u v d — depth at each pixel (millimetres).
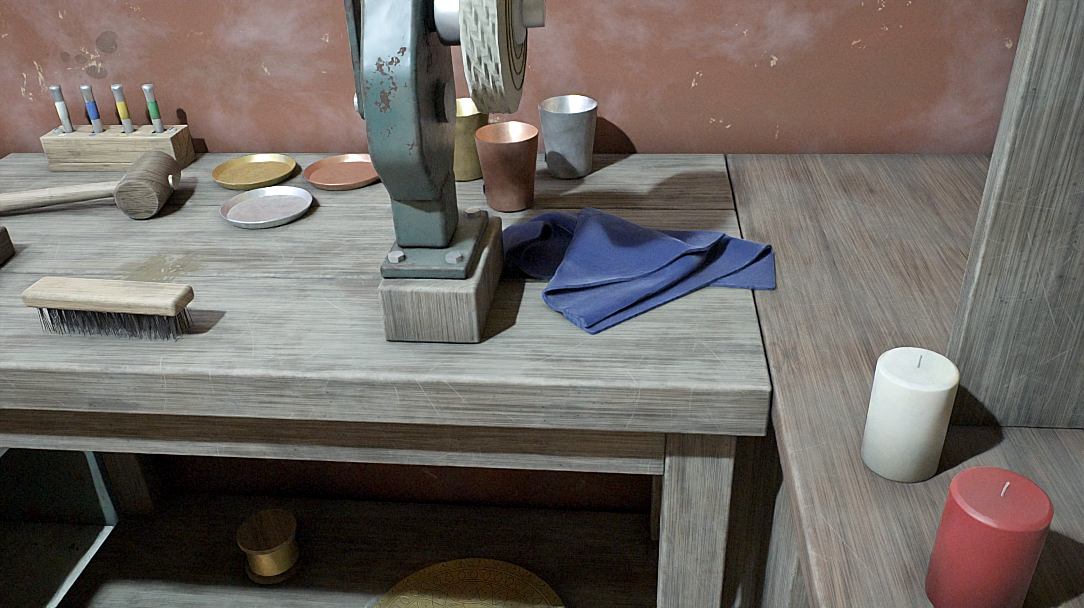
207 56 1134
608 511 1461
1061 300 575
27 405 773
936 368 563
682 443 749
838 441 623
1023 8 1003
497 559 1361
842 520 556
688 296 809
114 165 1145
